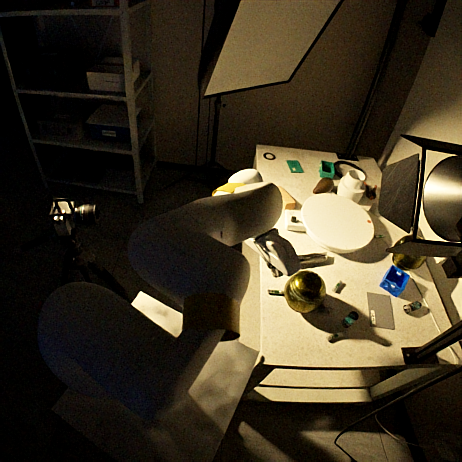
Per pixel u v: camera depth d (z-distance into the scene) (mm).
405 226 489
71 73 1729
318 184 1273
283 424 1050
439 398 869
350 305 847
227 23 1021
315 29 1259
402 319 788
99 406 587
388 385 900
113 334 242
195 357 230
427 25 813
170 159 2503
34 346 1291
